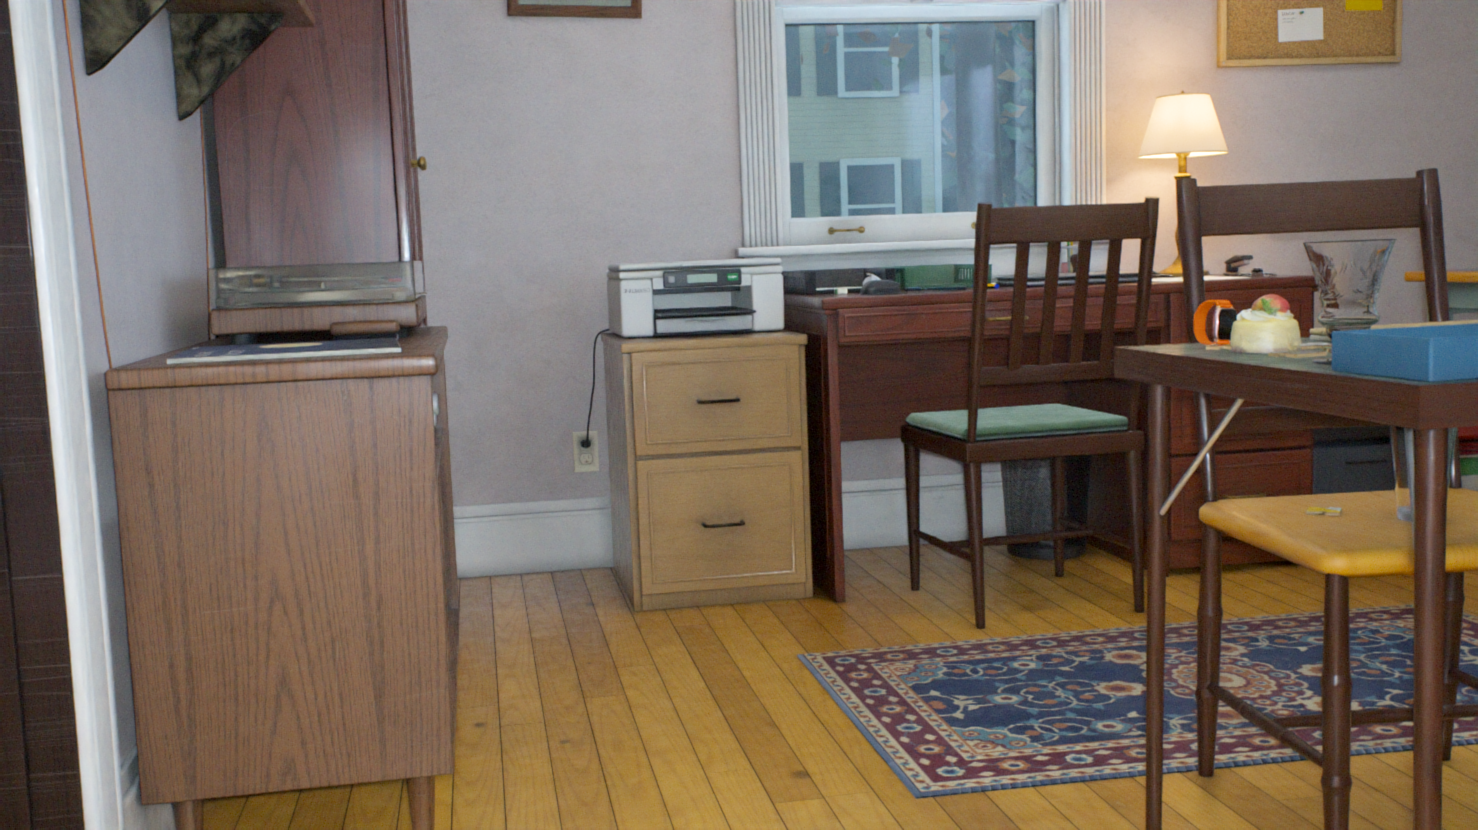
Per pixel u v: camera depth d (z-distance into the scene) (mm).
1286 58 4330
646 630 3424
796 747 2579
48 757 1824
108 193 2152
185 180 2744
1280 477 3774
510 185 4001
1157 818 1991
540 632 3445
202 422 1996
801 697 2866
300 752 2065
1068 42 4218
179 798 2043
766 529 3629
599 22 3997
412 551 2063
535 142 4001
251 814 2369
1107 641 3164
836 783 2399
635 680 3024
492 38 3953
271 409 2010
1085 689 2832
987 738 2572
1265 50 4327
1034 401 4281
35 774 1823
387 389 2034
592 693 2945
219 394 1996
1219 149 4065
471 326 4022
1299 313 3735
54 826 1834
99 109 2131
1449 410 1342
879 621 3426
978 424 3397
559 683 3024
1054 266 3224
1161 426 1922
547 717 2803
